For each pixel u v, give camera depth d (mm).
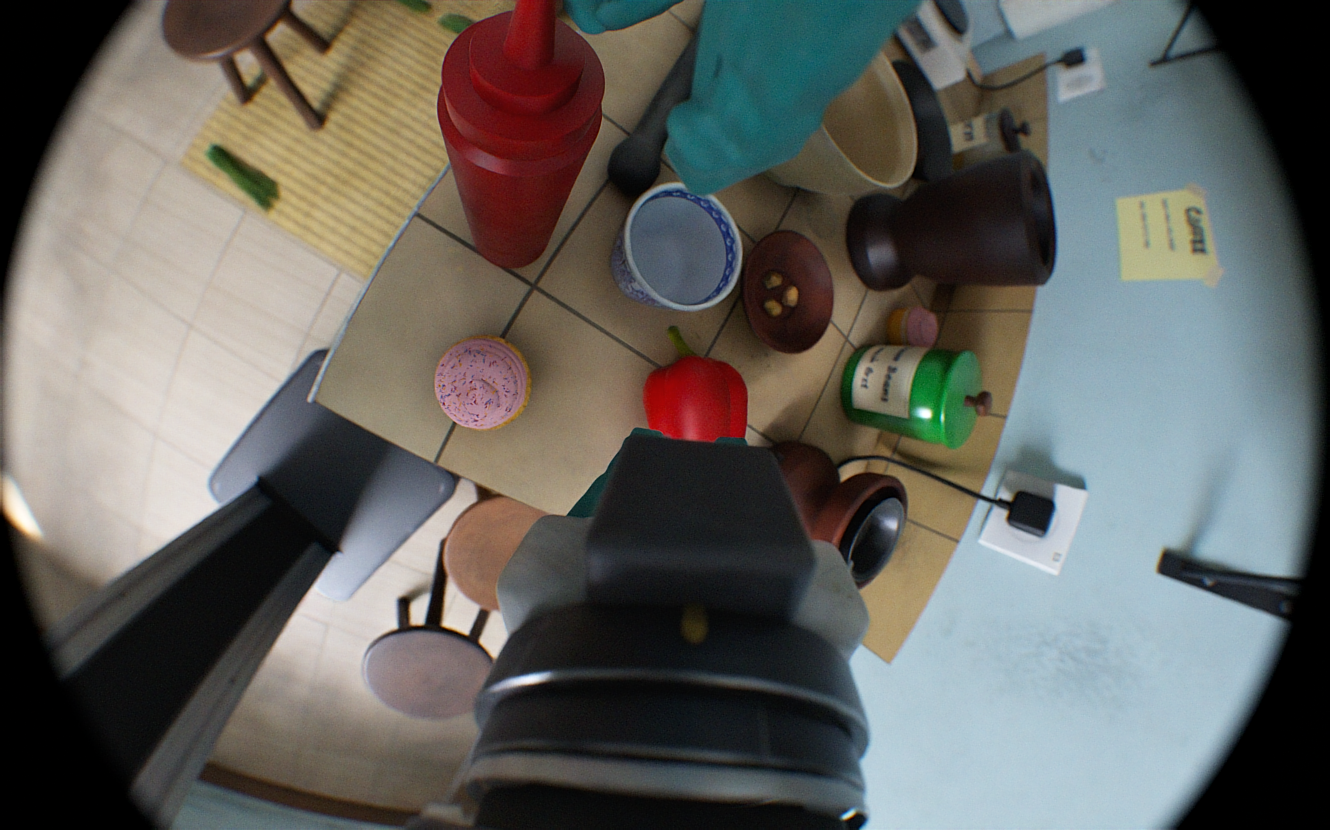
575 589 59
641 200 197
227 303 559
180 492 538
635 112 247
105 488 413
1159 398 180
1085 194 286
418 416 223
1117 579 165
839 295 367
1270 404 93
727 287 231
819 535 255
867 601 344
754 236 310
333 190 629
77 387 353
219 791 475
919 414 300
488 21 63
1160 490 160
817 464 322
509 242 169
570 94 80
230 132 465
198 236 489
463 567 616
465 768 993
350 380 200
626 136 248
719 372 241
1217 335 139
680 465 63
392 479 607
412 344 215
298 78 510
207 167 458
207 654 220
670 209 236
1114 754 103
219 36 243
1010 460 291
